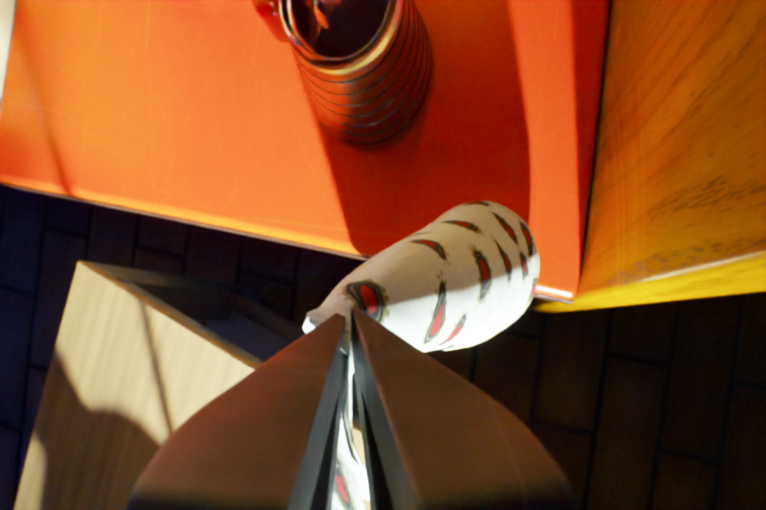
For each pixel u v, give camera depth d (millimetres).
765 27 138
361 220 394
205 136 413
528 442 84
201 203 413
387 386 103
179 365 562
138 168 421
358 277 170
